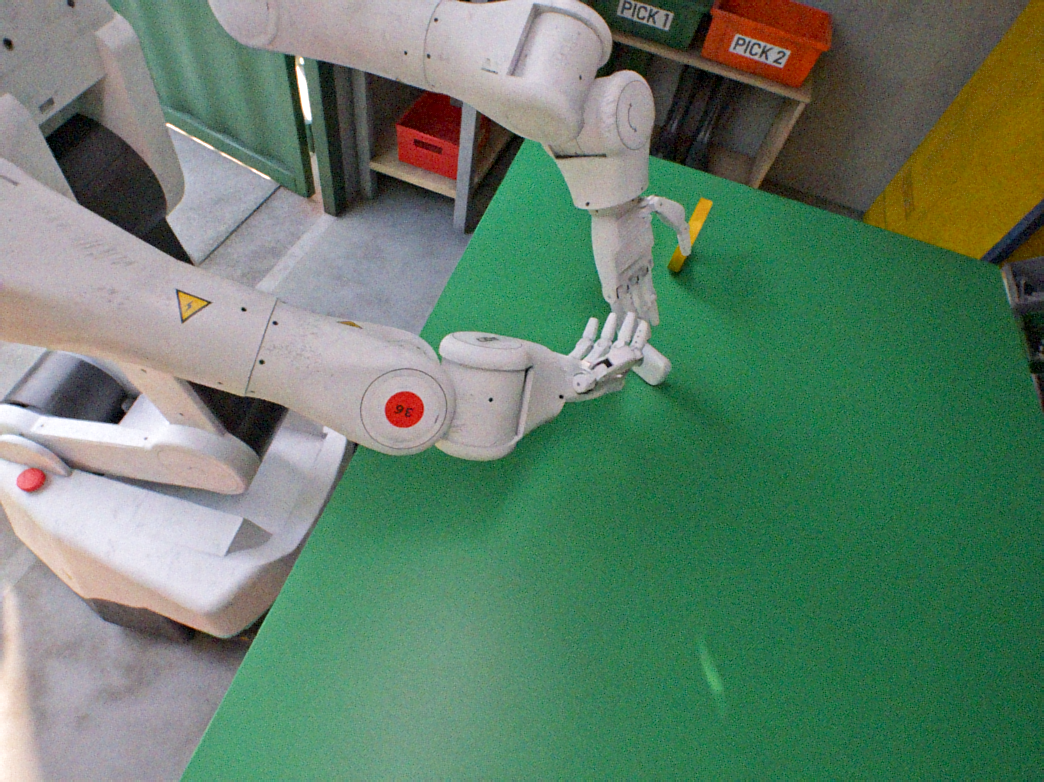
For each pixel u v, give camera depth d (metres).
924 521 0.701
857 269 0.959
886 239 1.019
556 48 0.491
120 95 0.566
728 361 0.804
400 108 2.137
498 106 0.518
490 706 0.526
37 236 0.356
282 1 0.532
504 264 0.851
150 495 0.992
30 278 0.348
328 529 0.597
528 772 0.502
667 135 2.286
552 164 1.006
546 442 0.691
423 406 0.445
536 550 0.615
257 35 0.560
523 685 0.540
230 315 0.404
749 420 0.751
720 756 0.528
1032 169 1.450
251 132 1.929
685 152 2.332
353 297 1.797
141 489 0.996
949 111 2.011
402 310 1.794
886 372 0.834
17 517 1.039
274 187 2.034
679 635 0.585
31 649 1.160
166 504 0.987
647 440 0.712
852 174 2.344
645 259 0.671
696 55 1.952
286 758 0.484
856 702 0.571
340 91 1.717
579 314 0.815
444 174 1.933
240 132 1.982
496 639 0.560
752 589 0.623
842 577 0.645
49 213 0.367
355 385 0.428
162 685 1.158
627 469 0.685
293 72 1.653
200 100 1.952
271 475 1.124
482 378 0.467
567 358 0.619
